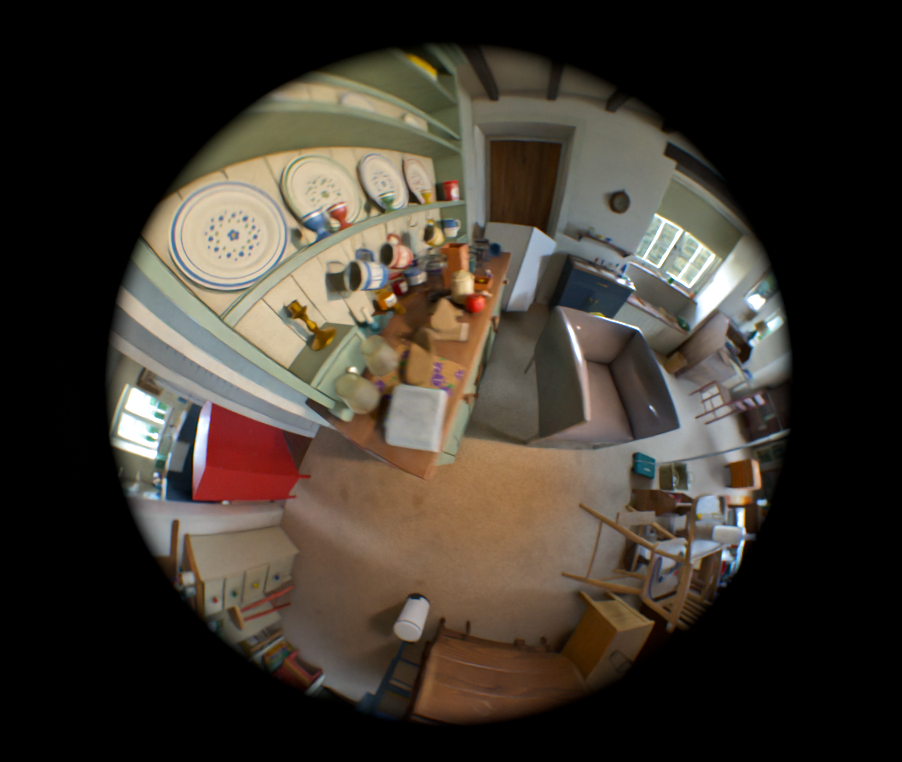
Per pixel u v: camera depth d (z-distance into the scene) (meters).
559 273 1.376
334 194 0.206
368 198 0.302
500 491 0.926
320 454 1.157
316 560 0.659
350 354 0.360
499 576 0.613
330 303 0.386
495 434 1.128
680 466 0.544
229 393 0.496
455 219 0.681
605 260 0.972
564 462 0.944
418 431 0.312
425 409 0.329
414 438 0.308
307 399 0.404
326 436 1.243
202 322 0.063
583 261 1.032
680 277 0.632
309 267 0.277
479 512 0.872
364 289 0.330
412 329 0.485
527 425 1.127
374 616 0.439
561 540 0.669
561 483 0.876
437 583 0.621
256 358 0.152
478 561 0.692
